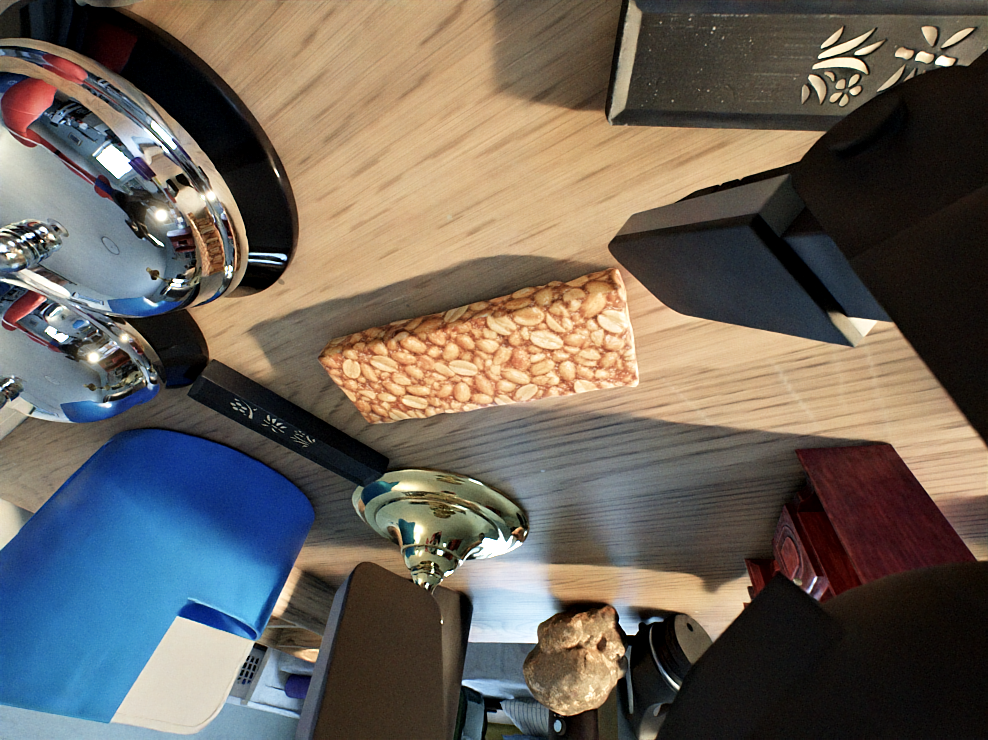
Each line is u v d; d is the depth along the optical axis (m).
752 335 0.138
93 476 0.210
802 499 0.185
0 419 0.178
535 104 0.100
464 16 0.090
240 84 0.105
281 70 0.102
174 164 0.097
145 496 0.203
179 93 0.099
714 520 0.225
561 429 0.187
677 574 0.282
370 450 0.218
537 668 0.321
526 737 1.763
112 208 0.090
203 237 0.105
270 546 0.235
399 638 0.074
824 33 0.078
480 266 0.133
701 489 0.206
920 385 0.144
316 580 0.397
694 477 0.200
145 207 0.093
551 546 0.277
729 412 0.165
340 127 0.109
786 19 0.077
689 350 0.146
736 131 0.098
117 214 0.090
